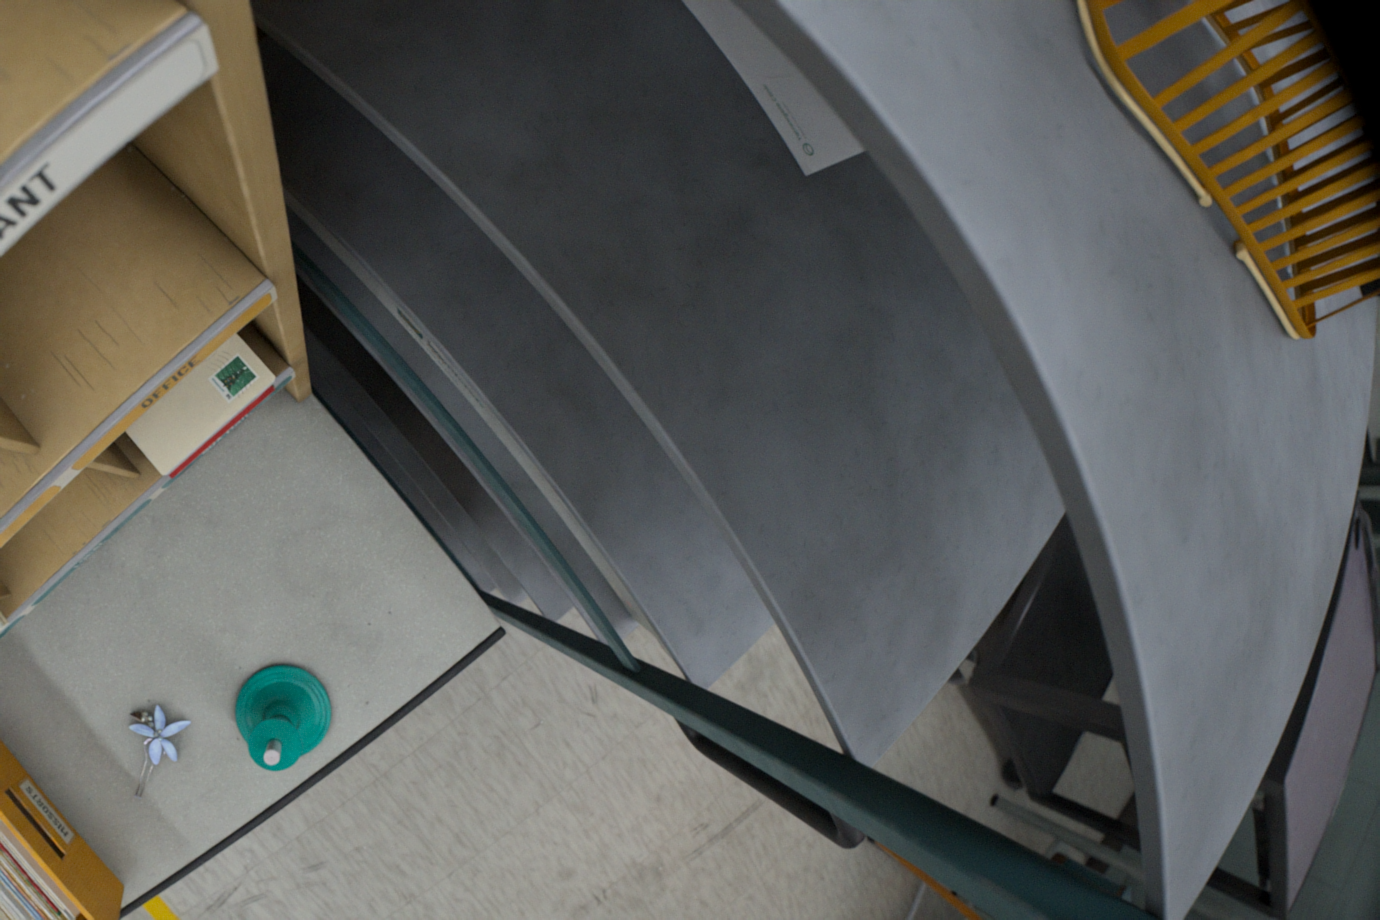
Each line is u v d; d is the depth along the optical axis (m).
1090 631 0.987
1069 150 0.071
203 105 0.193
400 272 0.490
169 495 0.745
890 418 0.260
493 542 0.886
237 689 0.750
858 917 1.347
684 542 0.472
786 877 1.384
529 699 1.468
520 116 0.281
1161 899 0.078
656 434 0.291
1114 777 1.114
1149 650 0.078
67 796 0.792
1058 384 0.082
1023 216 0.079
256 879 1.600
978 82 0.077
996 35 0.072
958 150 0.081
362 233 0.492
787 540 0.277
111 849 0.790
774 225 0.263
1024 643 1.046
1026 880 0.140
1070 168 0.072
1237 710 0.066
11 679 0.791
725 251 0.270
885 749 0.273
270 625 0.739
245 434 0.727
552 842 1.482
